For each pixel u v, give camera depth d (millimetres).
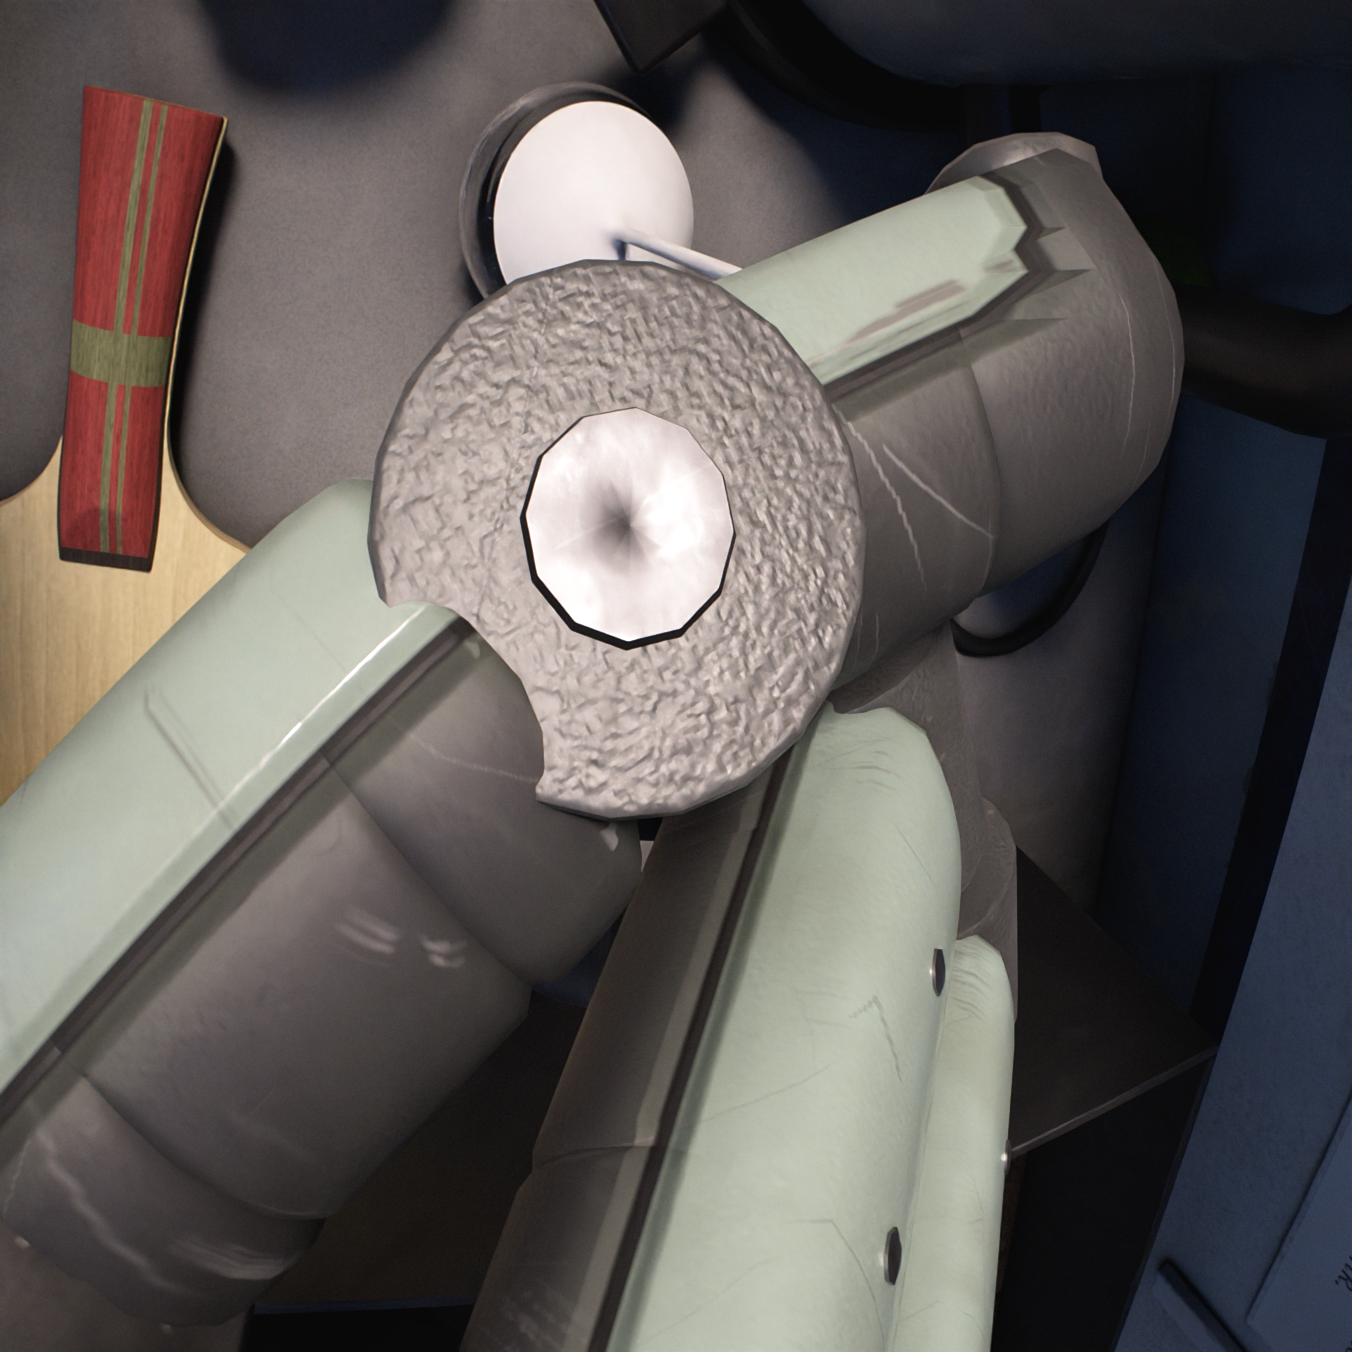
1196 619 461
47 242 190
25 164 179
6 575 209
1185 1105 370
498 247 212
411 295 248
